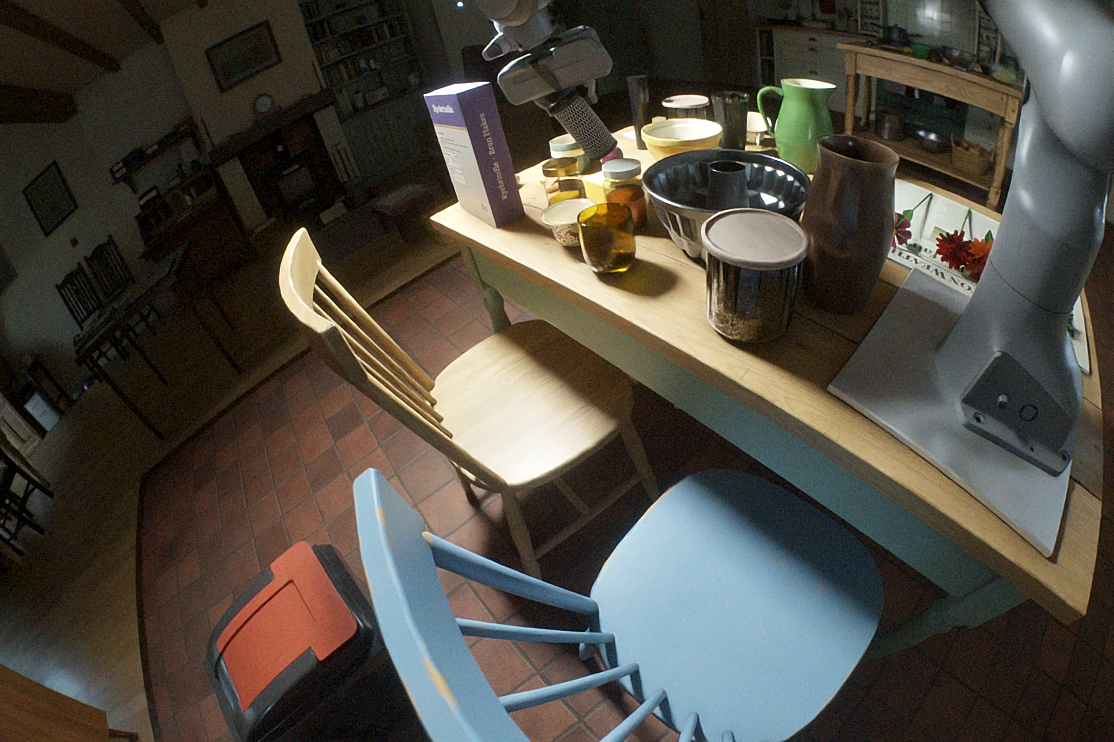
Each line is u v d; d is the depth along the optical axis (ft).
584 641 1.376
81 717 1.374
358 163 12.766
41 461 6.711
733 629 1.555
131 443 6.075
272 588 1.923
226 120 9.246
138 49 6.755
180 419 6.216
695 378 1.780
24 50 2.279
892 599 2.361
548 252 2.273
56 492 5.459
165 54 7.515
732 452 3.832
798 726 1.133
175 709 2.381
